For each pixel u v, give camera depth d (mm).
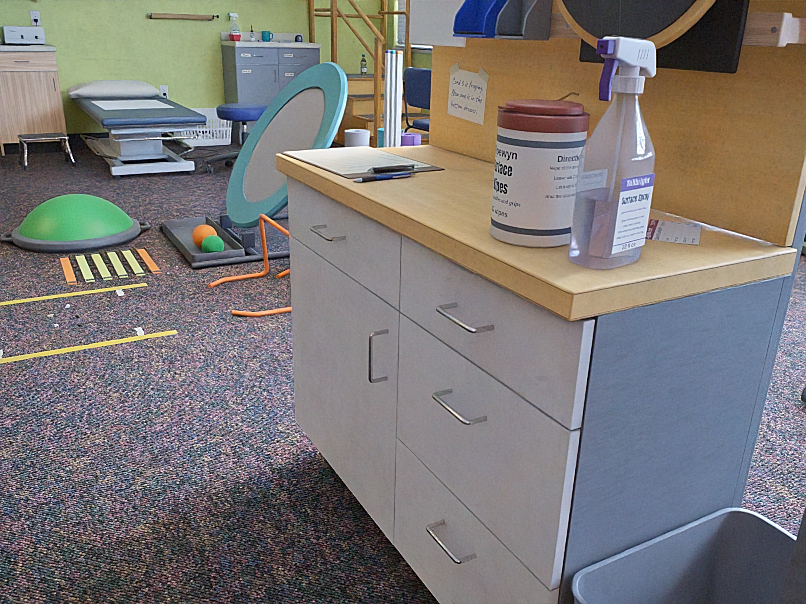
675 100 1127
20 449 1900
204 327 2694
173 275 3232
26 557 1522
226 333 2648
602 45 797
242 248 3447
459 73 1629
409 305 1218
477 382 1066
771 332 1043
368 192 1267
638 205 881
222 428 2028
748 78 1013
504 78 1491
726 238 1048
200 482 1787
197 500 1720
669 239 1032
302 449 1940
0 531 1596
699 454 1055
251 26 6799
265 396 2209
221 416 2090
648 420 965
